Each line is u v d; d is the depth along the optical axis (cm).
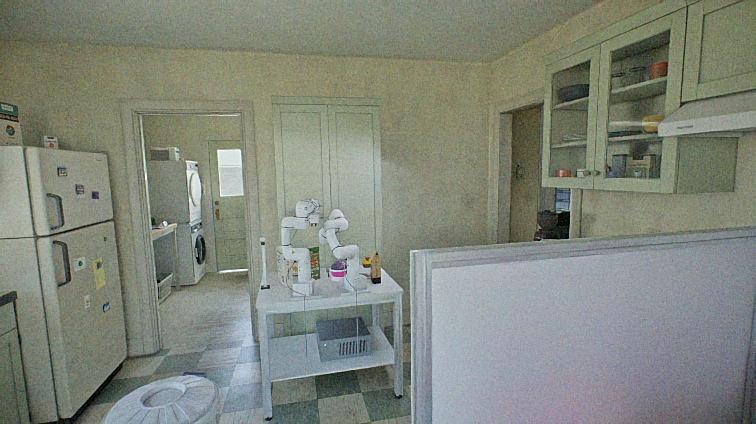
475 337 73.6
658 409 87.4
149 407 150.0
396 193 342.5
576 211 249.1
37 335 204.7
